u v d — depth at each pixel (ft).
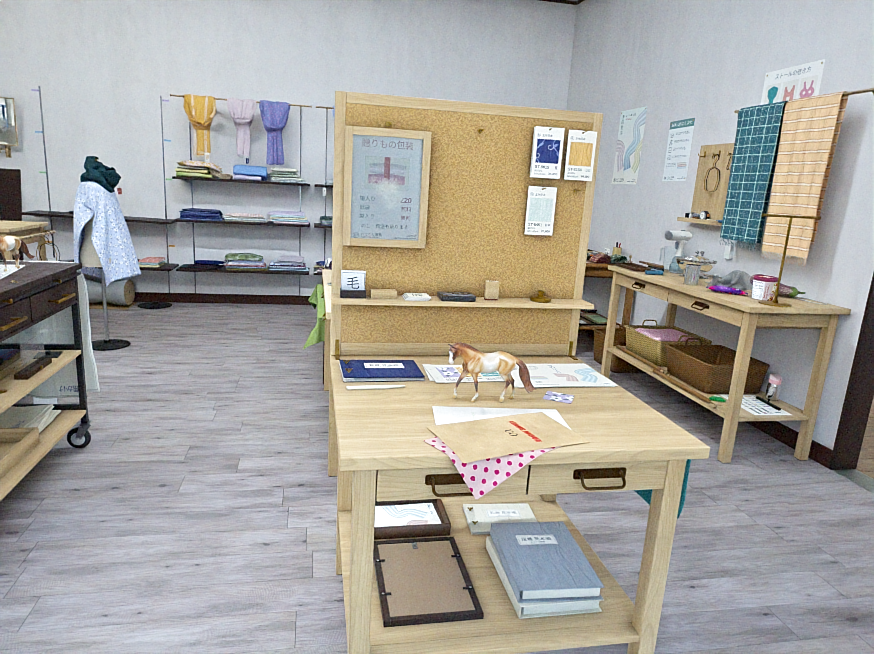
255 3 17.840
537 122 5.846
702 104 13.178
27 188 17.890
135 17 17.362
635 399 5.218
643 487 4.390
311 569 6.539
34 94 17.354
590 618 4.883
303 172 19.219
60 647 5.287
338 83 18.784
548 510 6.503
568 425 4.546
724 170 12.370
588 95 18.668
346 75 18.772
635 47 15.961
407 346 6.140
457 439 4.155
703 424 11.453
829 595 6.606
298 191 19.329
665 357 12.252
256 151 18.814
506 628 4.717
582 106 19.077
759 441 10.788
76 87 17.505
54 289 7.756
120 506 7.542
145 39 17.539
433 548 5.622
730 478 9.274
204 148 17.711
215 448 9.281
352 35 18.532
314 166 19.237
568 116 5.884
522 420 4.560
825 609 6.372
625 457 4.183
